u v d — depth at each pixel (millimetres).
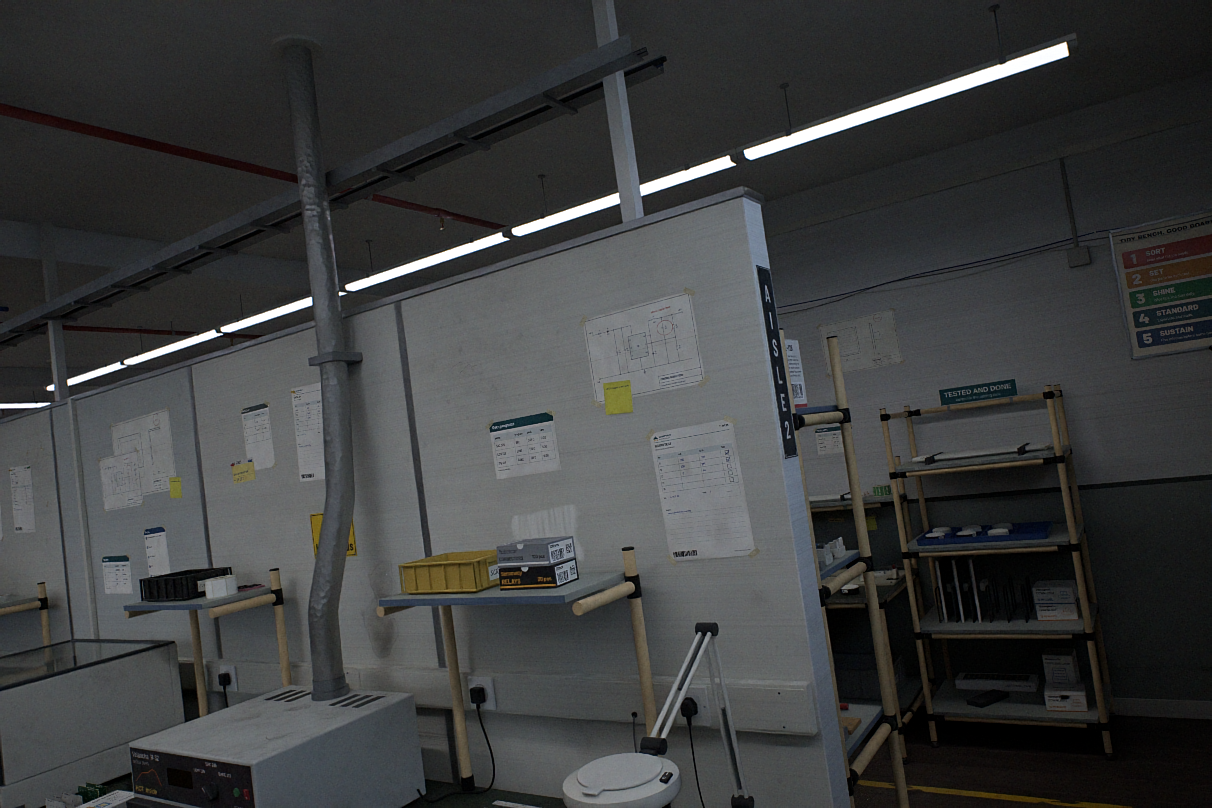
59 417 3466
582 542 2023
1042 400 4090
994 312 4199
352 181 2445
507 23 2499
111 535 3255
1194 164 3732
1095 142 3915
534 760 2121
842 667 4441
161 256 2964
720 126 3567
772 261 4837
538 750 2113
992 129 4093
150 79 2535
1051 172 4044
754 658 1784
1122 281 3891
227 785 1806
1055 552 4074
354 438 2464
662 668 1909
